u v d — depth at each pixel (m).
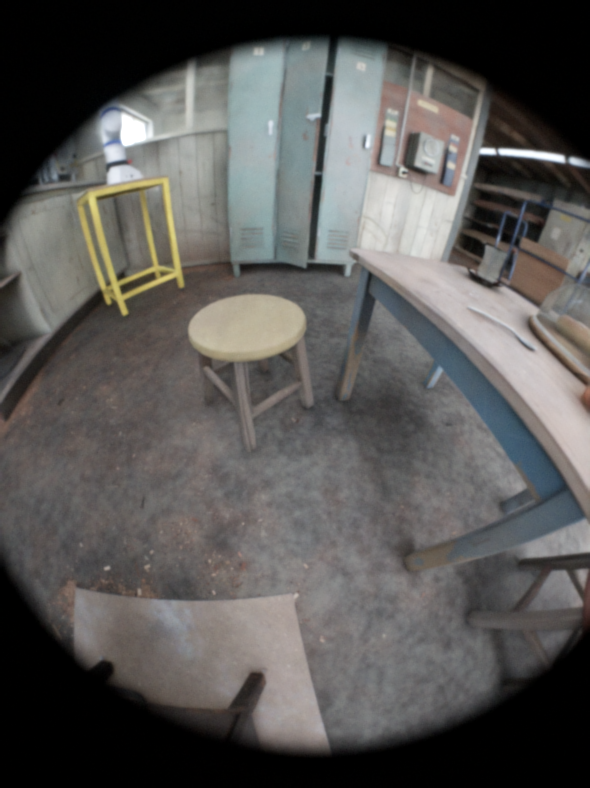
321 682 0.254
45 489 0.397
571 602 0.291
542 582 0.280
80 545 0.341
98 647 0.199
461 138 1.105
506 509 0.511
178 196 1.228
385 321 1.197
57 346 0.833
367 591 0.393
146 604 0.305
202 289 1.325
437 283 0.352
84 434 0.551
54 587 0.245
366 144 0.940
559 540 0.434
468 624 0.323
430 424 0.731
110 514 0.419
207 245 1.585
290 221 1.205
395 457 0.635
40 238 0.531
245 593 0.371
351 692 0.239
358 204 1.264
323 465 0.602
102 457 0.516
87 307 1.076
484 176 3.252
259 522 0.482
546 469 0.167
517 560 0.416
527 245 1.463
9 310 0.548
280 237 1.323
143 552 0.382
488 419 0.244
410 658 0.285
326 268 1.772
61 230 0.655
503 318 0.295
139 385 0.723
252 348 0.422
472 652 0.274
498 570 0.405
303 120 0.741
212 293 1.283
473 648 0.280
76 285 0.887
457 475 0.603
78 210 0.675
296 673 0.264
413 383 0.866
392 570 0.426
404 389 0.836
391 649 0.303
